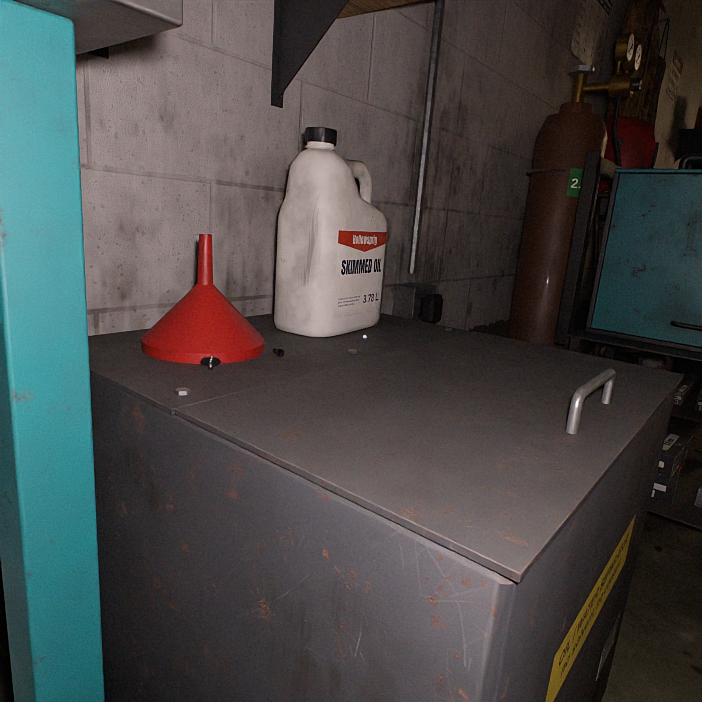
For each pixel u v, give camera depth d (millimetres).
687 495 1330
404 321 949
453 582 300
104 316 779
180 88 796
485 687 299
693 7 3276
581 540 406
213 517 445
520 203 1860
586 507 394
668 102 3291
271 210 984
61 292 336
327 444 410
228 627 455
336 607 365
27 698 394
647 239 1235
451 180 1464
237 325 641
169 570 506
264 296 1016
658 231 1219
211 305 633
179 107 801
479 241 1675
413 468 381
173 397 490
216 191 883
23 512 346
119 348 637
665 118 3319
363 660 356
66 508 368
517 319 1525
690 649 1023
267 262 1003
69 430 358
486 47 1459
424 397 538
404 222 1329
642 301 1260
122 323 803
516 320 1529
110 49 708
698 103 4077
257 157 934
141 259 805
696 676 960
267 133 940
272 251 1007
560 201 1400
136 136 760
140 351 631
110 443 546
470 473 380
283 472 382
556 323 1474
